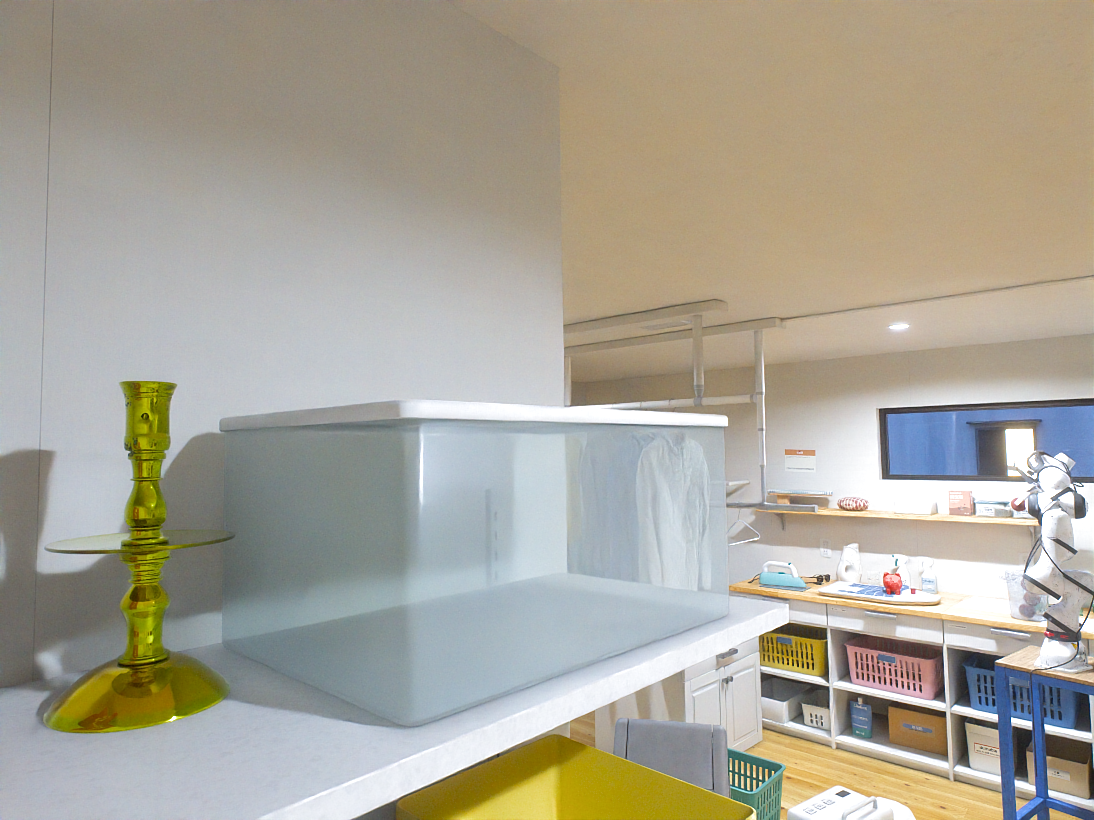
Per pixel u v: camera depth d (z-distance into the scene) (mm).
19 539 542
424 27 866
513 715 450
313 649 607
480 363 905
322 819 350
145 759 392
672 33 972
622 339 3672
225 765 383
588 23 946
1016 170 1479
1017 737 3876
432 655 584
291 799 344
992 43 1008
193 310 646
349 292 768
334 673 540
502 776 849
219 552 652
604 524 2948
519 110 985
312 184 742
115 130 606
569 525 3297
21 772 378
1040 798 3133
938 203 1674
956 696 3716
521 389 958
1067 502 2996
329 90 763
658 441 2774
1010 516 3923
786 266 2240
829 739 4017
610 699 523
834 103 1177
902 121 1247
